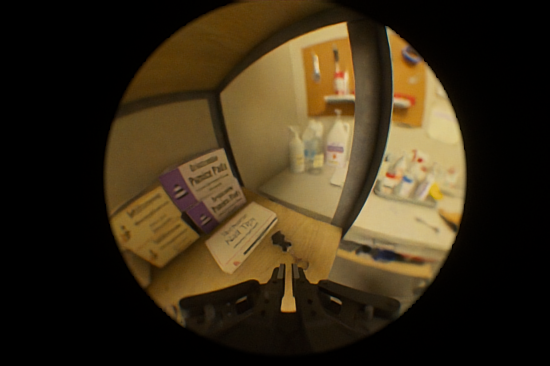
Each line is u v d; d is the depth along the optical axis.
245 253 0.154
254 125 0.422
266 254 0.166
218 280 0.107
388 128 0.060
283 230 0.217
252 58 0.114
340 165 0.577
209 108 0.235
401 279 0.284
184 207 0.155
